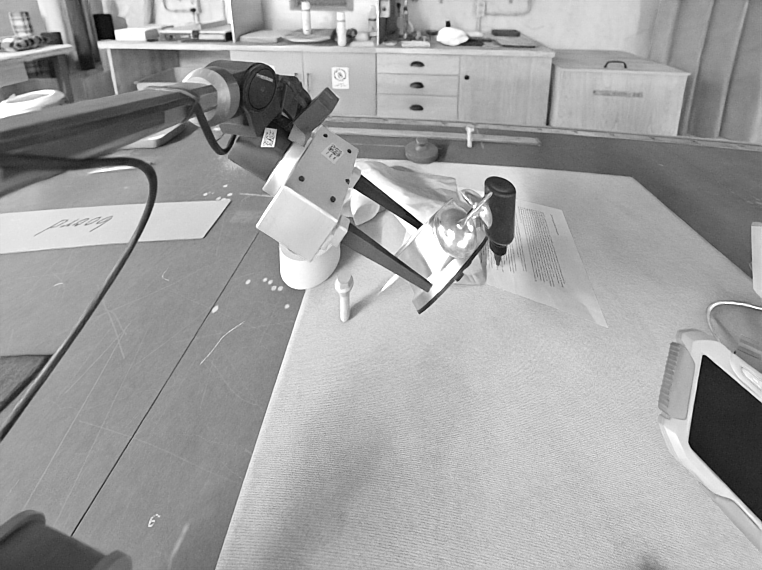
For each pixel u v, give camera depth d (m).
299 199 0.294
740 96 2.437
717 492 0.304
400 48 2.084
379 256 0.322
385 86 2.179
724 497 0.302
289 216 0.297
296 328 0.450
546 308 0.478
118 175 0.793
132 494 0.343
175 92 0.244
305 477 0.340
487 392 0.392
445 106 2.161
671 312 0.489
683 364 0.338
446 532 0.315
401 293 0.489
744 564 0.321
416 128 0.983
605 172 0.787
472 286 0.501
